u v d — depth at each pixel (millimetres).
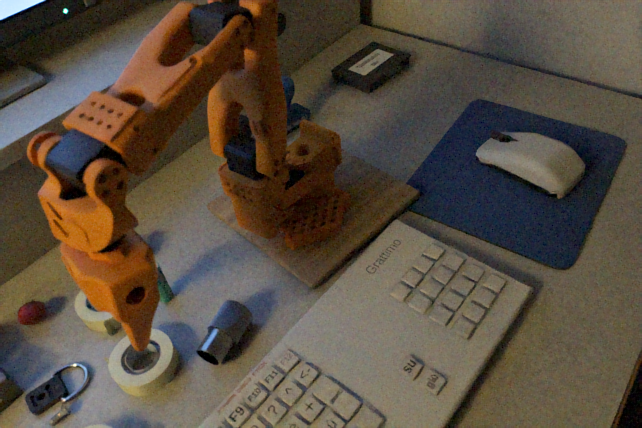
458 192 568
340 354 431
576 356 430
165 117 315
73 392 443
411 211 558
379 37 831
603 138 611
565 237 513
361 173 589
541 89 697
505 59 792
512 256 507
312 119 691
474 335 433
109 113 303
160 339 451
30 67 563
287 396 405
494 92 701
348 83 736
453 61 763
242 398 408
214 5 358
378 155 629
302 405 399
